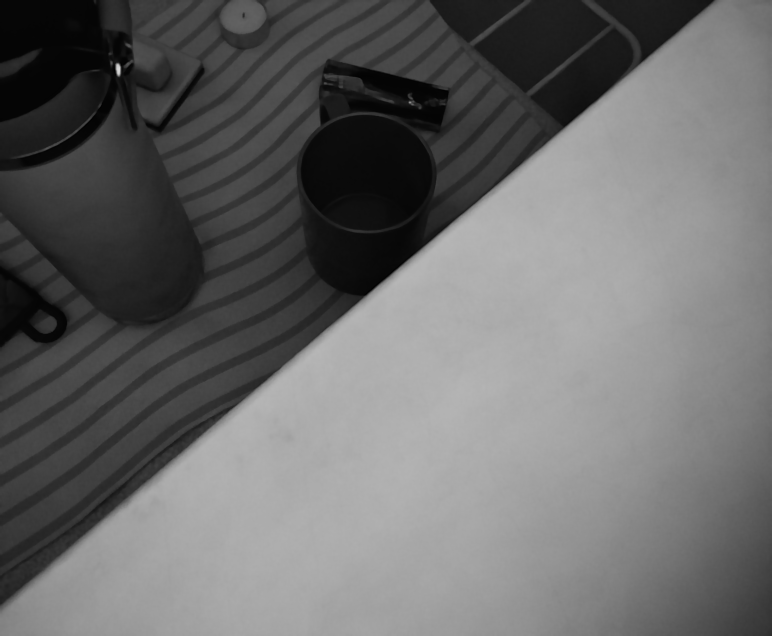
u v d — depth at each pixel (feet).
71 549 0.622
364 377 0.693
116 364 1.478
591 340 0.722
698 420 0.699
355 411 0.680
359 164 1.525
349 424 0.675
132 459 1.412
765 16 0.894
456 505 0.655
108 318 1.510
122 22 0.849
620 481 0.672
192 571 0.620
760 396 0.712
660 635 0.626
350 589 0.623
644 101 0.834
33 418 1.428
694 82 0.849
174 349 1.499
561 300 0.736
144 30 1.789
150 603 0.609
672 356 0.721
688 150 0.813
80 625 0.600
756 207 0.792
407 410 0.684
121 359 1.483
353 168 1.536
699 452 0.687
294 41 1.803
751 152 0.818
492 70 1.819
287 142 1.695
